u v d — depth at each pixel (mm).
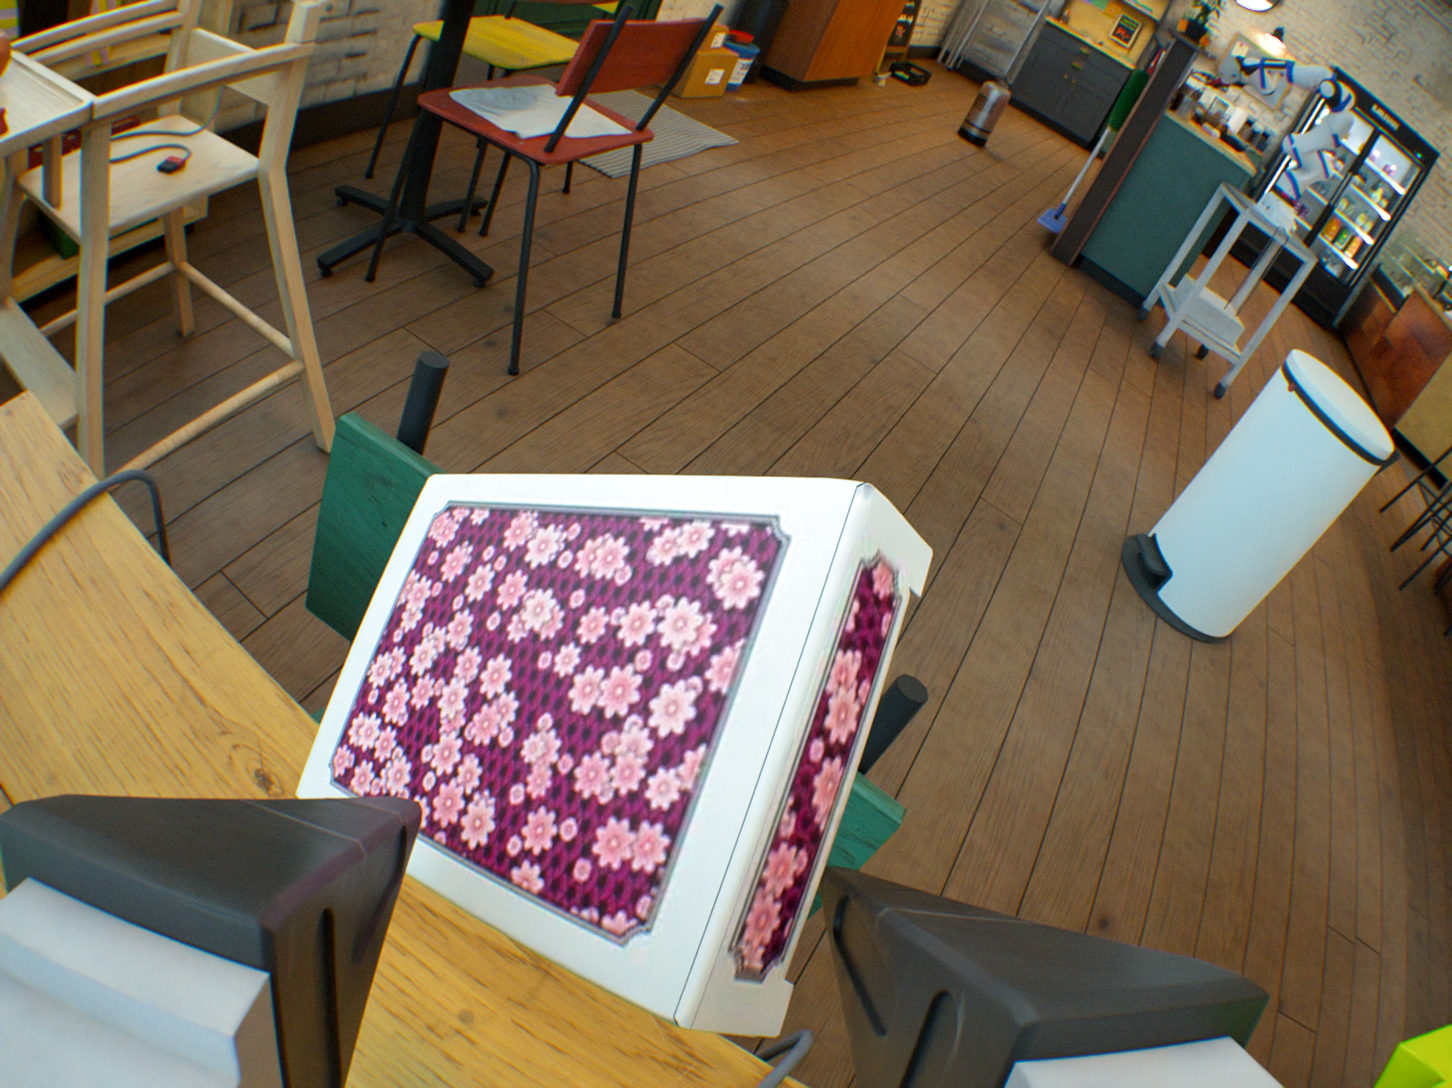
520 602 126
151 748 290
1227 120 5877
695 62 3269
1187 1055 57
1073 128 6372
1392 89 5072
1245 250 6018
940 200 3616
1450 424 4281
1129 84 3205
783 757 93
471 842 109
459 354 1719
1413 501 3953
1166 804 1588
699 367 1993
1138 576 2086
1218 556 1904
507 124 1506
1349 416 1596
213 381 1406
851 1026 90
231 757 306
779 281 2445
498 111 1540
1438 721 2357
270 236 1068
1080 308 3343
